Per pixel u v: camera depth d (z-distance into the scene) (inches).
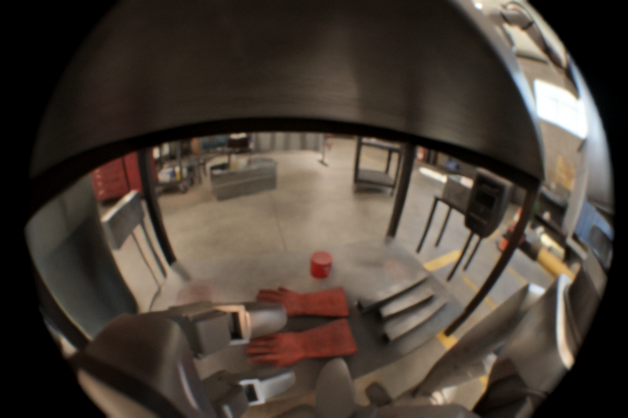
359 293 28.39
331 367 2.76
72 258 6.99
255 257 34.45
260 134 130.30
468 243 34.79
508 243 16.52
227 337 3.09
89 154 6.86
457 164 189.06
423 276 29.66
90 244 11.87
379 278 31.61
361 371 16.21
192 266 29.21
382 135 31.96
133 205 18.58
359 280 31.11
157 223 24.70
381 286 29.81
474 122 3.29
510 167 15.56
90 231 12.24
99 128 2.36
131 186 62.34
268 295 25.36
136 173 61.38
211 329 2.74
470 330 7.58
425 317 21.54
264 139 132.80
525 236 30.34
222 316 3.18
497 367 2.19
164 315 2.16
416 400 8.85
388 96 3.65
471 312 21.44
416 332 20.80
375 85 2.89
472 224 26.59
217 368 14.19
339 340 19.45
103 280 13.73
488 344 5.06
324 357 18.14
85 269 9.62
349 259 36.25
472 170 180.93
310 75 2.69
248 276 29.74
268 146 134.84
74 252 7.64
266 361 16.43
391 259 36.62
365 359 17.77
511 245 15.97
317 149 150.10
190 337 2.45
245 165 79.28
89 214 12.15
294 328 21.88
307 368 16.58
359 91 3.69
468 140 8.69
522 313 3.85
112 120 2.42
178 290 23.43
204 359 14.71
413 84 2.24
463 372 6.02
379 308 23.82
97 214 15.68
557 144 53.72
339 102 6.05
